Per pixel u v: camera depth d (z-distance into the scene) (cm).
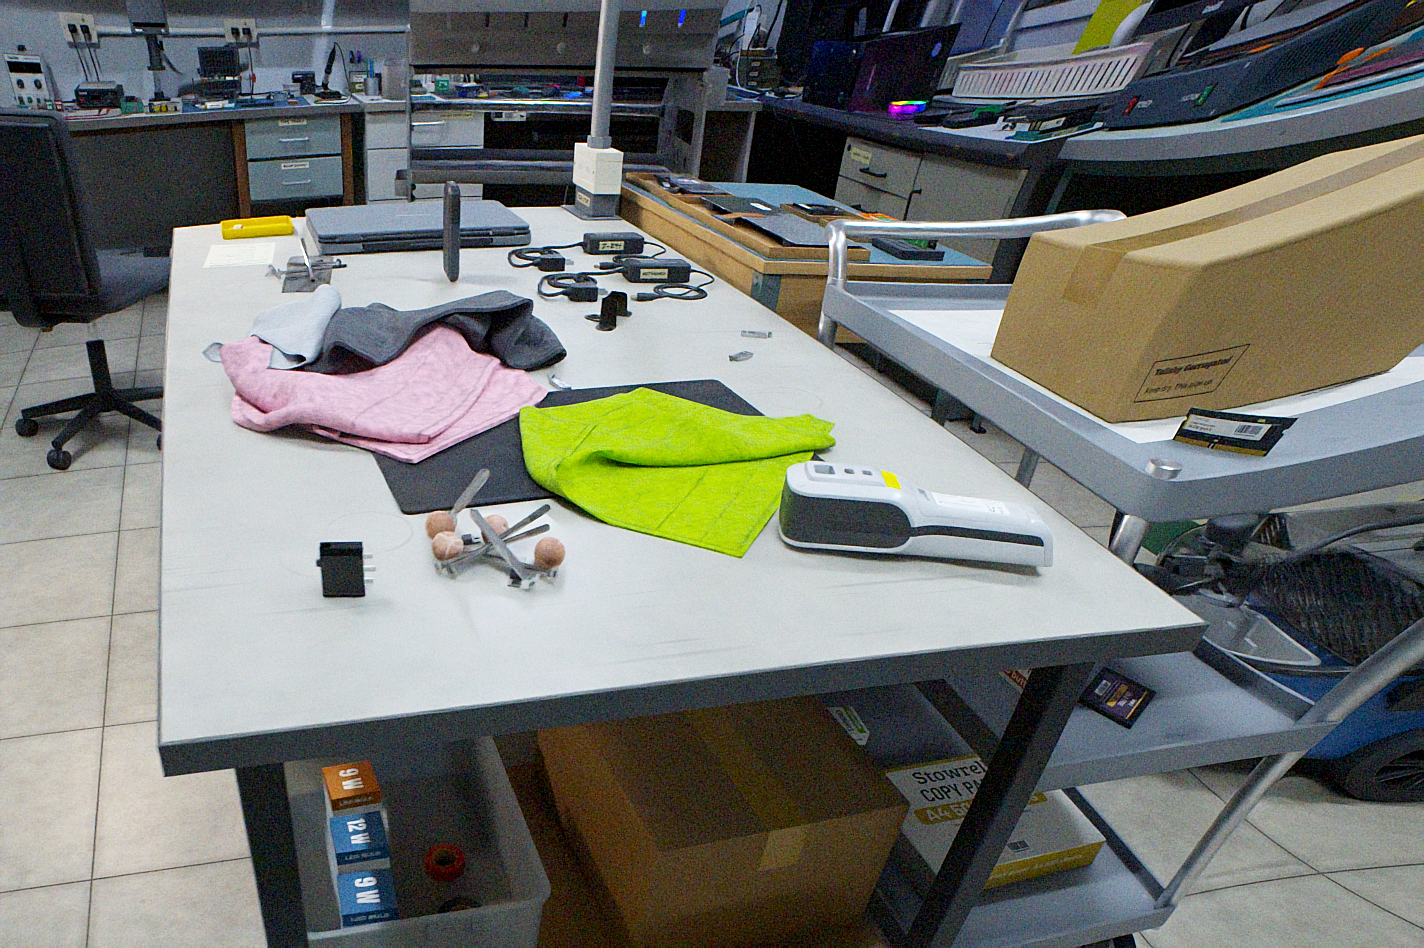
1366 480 80.5
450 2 180.2
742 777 108.3
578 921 119.4
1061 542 80.3
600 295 128.3
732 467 88.0
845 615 70.7
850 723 154.5
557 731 124.6
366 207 161.3
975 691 111.3
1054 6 321.7
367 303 127.4
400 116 337.0
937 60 310.6
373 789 119.4
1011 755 86.9
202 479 87.4
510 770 140.3
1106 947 134.6
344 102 329.3
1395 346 93.4
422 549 77.9
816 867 108.6
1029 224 121.9
